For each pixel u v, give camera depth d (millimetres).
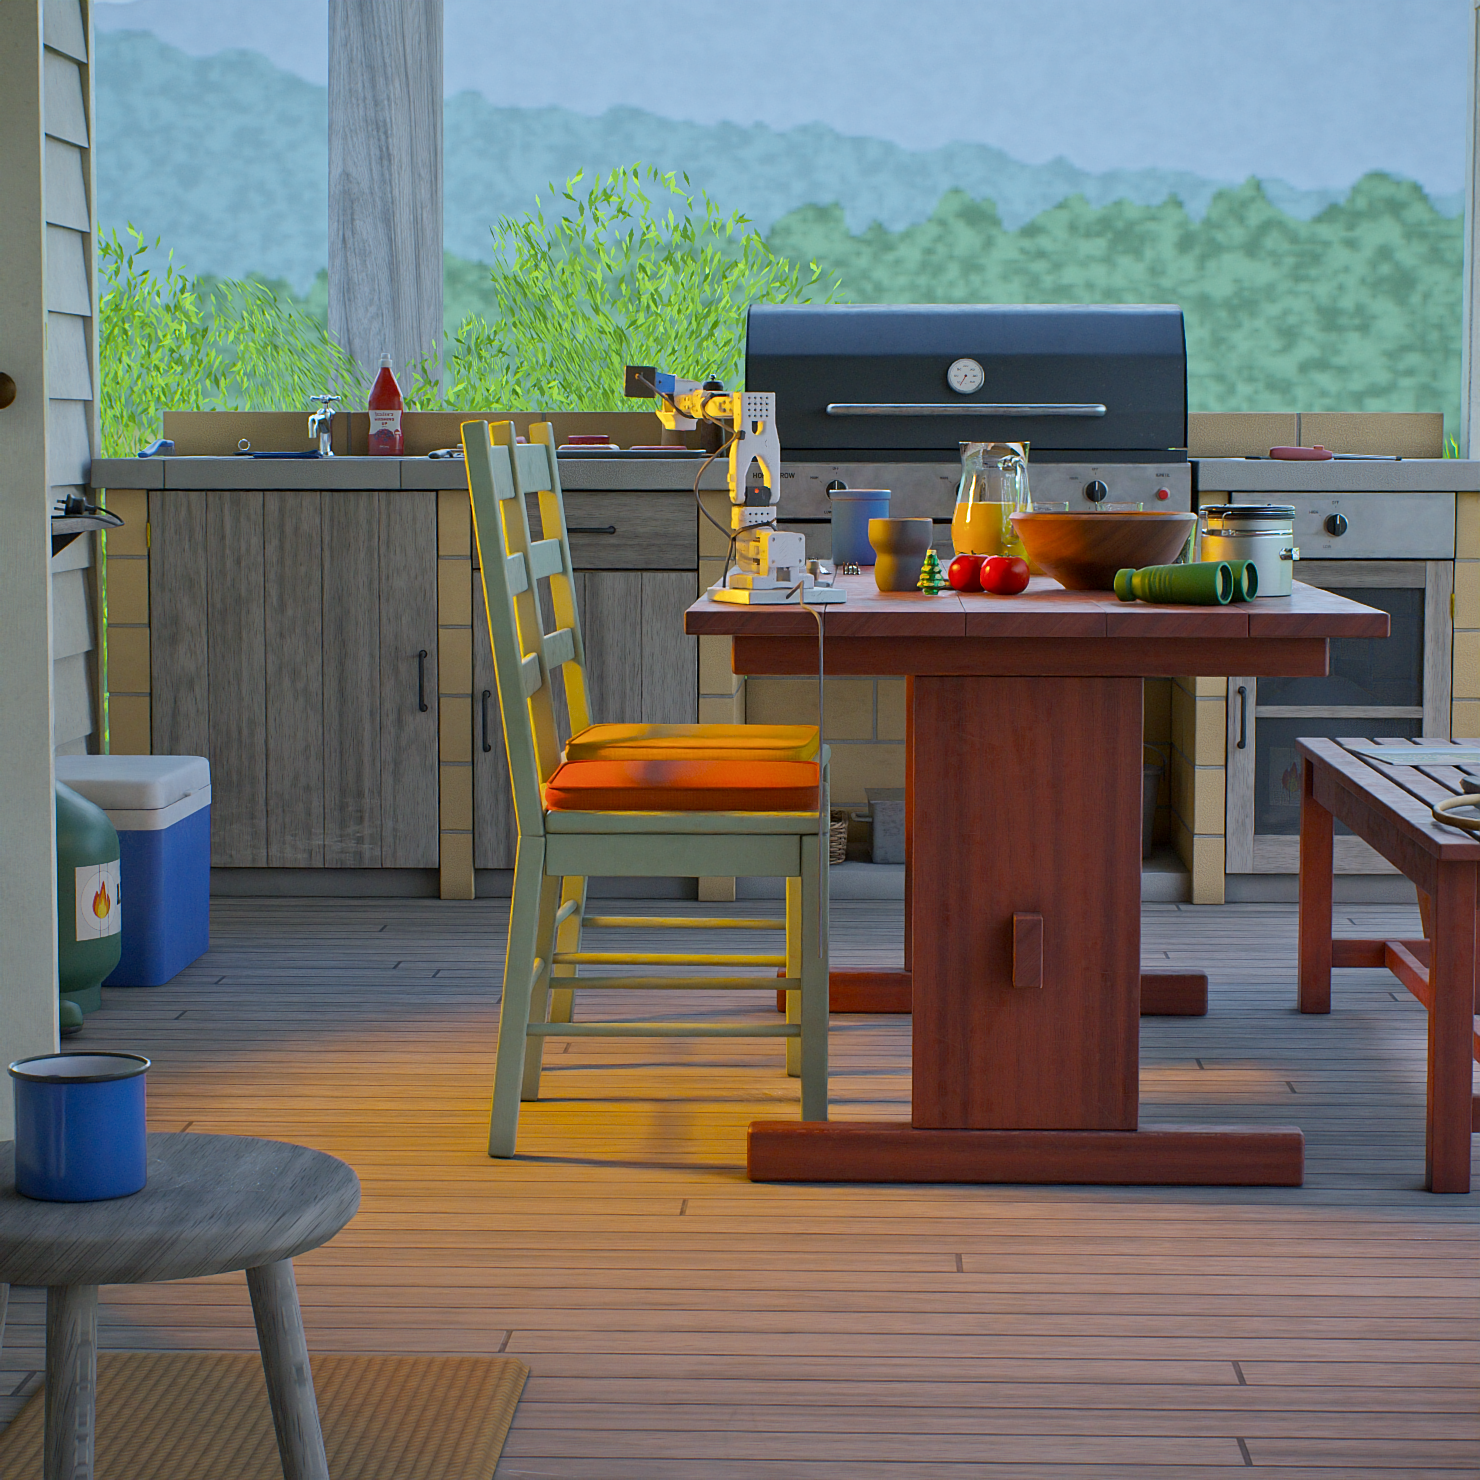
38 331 3800
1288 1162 4412
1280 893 7089
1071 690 4377
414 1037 5503
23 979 3860
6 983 3859
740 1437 3317
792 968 5159
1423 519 6957
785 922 5559
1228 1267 3995
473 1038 5495
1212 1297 3856
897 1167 4431
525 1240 4124
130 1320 3750
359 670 7078
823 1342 3664
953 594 4638
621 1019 5674
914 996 4419
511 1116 4580
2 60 3771
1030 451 7049
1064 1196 4365
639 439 7606
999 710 4383
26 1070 2197
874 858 7234
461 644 7067
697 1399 3447
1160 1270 3980
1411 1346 3651
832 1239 4131
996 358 7059
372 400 7554
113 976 5995
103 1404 3369
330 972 6163
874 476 6990
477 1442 3246
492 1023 5634
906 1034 5536
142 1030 5564
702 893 7093
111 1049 5393
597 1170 4515
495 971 6177
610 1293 3871
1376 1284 3916
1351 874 7081
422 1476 3139
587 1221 4223
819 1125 4456
